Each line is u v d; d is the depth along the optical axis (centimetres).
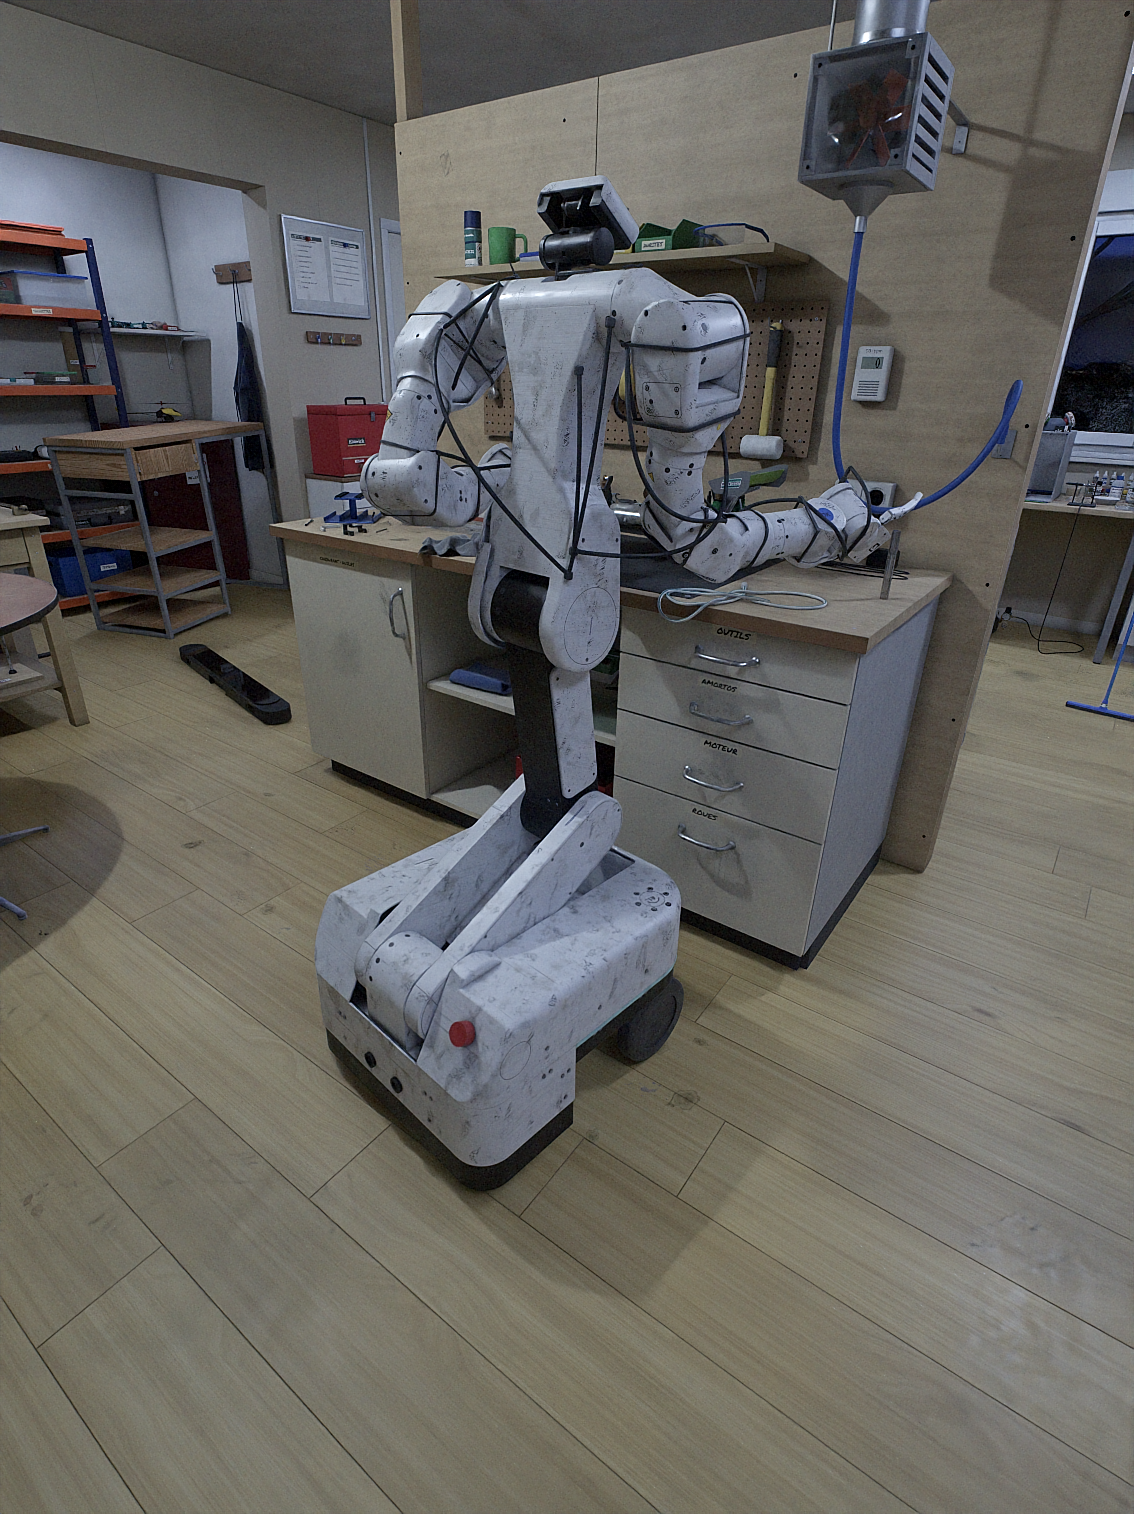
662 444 108.7
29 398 433.7
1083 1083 157.4
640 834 193.4
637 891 150.7
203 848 230.1
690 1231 128.7
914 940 197.7
